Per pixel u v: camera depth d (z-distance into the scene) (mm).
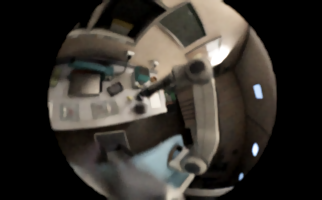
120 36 176
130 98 572
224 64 1085
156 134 1688
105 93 433
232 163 943
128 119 519
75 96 217
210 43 516
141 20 216
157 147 226
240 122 1271
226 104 1713
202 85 175
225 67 1192
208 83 162
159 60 755
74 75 190
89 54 278
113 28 135
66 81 141
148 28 175
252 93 670
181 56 757
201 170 110
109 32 134
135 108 604
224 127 1708
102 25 98
